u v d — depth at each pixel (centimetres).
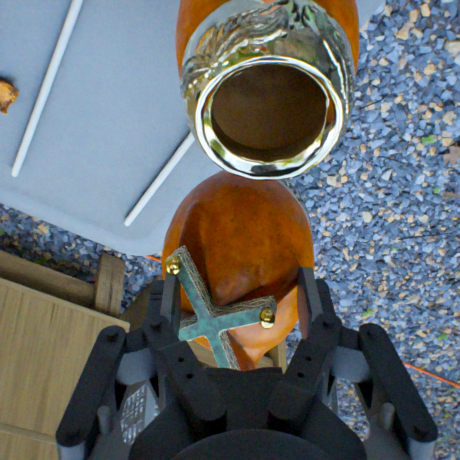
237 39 22.8
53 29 36.3
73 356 169.8
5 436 150.4
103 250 194.8
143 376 24.9
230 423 20.4
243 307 27.9
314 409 21.1
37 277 180.7
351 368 24.7
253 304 27.8
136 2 34.7
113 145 43.8
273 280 29.4
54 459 155.2
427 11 124.1
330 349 23.1
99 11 35.2
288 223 30.6
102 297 186.7
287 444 16.4
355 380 24.9
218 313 28.4
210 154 26.7
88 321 177.1
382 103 144.5
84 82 39.4
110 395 22.4
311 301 26.4
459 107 144.3
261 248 29.4
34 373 161.2
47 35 36.6
